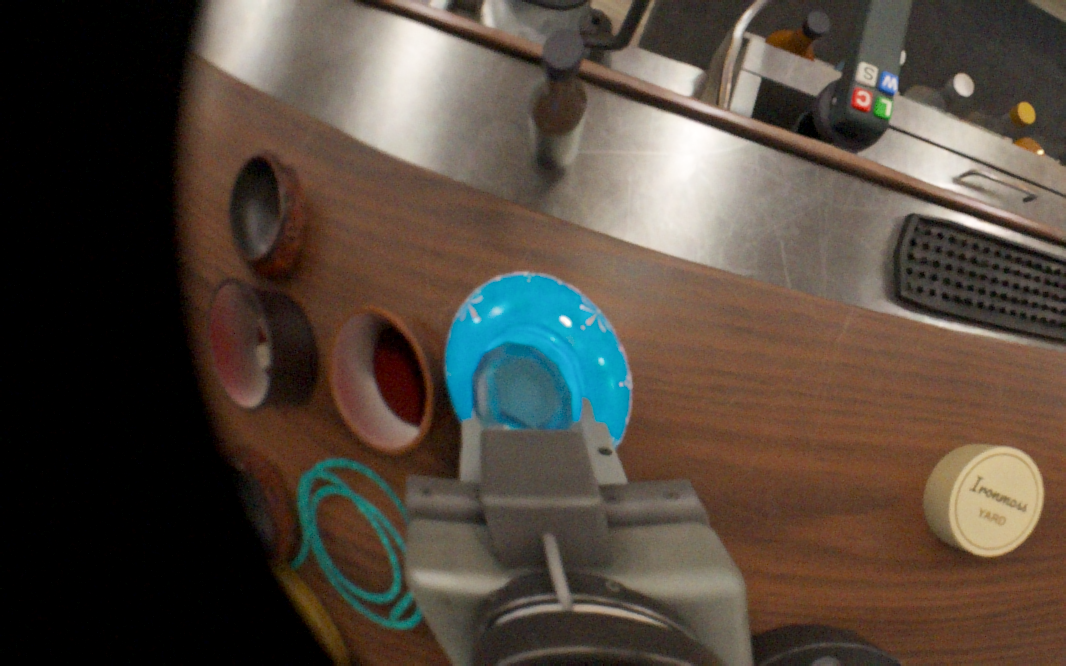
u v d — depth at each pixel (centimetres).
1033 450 55.0
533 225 37.1
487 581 9.0
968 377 53.2
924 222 57.3
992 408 53.7
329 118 29.4
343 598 17.6
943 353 52.4
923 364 51.2
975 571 48.9
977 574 48.9
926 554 47.0
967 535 45.5
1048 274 63.7
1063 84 227.6
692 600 11.9
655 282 41.3
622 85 44.3
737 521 39.9
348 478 22.8
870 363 48.7
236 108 20.3
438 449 28.9
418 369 29.0
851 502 45.0
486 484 10.1
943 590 46.9
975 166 99.1
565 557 10.8
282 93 25.8
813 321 47.1
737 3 166.2
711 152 48.5
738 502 40.4
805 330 46.6
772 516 41.4
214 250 17.3
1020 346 56.8
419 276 31.2
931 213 58.3
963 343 53.7
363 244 28.6
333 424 23.4
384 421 24.0
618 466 17.6
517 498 10.2
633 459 37.2
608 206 43.0
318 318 24.7
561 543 10.7
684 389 40.6
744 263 48.0
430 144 35.3
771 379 44.2
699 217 46.9
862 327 49.1
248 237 19.8
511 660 6.6
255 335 18.9
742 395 42.8
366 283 28.2
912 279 55.4
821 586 41.7
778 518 41.6
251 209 20.5
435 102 36.0
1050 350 58.7
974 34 209.9
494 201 35.7
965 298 57.8
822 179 53.2
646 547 12.7
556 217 38.3
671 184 46.2
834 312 48.2
